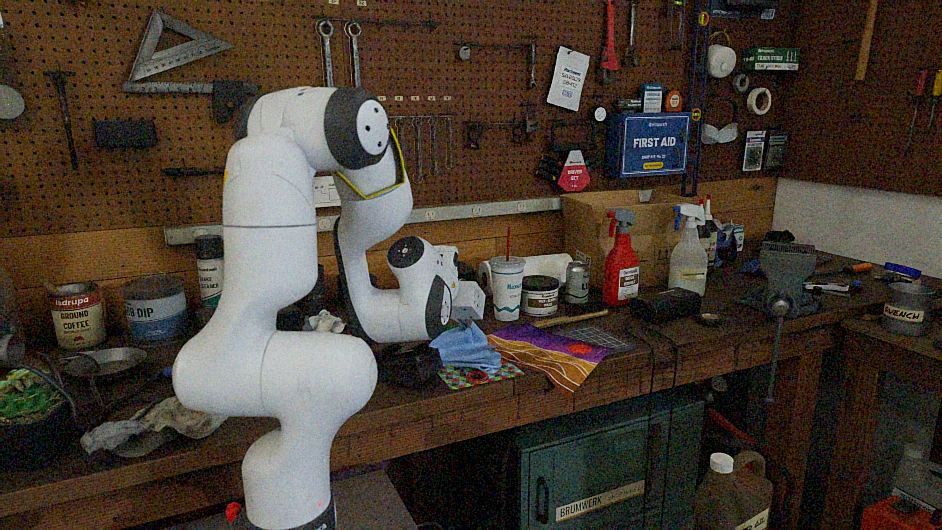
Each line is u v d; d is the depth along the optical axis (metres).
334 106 0.754
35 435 0.978
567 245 2.039
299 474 0.786
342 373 0.749
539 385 1.340
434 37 1.782
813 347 1.761
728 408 2.752
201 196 1.618
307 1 1.616
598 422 1.669
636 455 1.717
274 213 0.723
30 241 1.484
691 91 2.167
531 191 2.043
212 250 1.563
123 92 1.491
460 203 1.943
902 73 2.044
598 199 2.089
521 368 1.366
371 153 0.786
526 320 1.661
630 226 1.856
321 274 1.700
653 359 1.453
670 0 2.044
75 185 1.494
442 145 1.870
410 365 1.253
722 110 2.315
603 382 1.449
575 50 1.989
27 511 0.985
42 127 1.440
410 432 1.254
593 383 1.436
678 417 1.756
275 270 0.731
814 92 2.325
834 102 2.260
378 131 0.780
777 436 1.858
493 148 1.946
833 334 1.787
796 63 2.328
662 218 1.878
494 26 1.852
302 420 0.755
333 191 1.743
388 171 0.907
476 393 1.274
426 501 2.175
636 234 1.881
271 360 0.751
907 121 2.046
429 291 1.062
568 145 2.004
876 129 2.138
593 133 2.050
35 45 1.400
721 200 2.425
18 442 0.978
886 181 2.128
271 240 0.725
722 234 2.119
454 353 1.401
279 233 0.728
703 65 2.170
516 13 1.872
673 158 2.147
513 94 1.932
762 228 2.562
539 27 1.916
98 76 1.463
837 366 2.399
